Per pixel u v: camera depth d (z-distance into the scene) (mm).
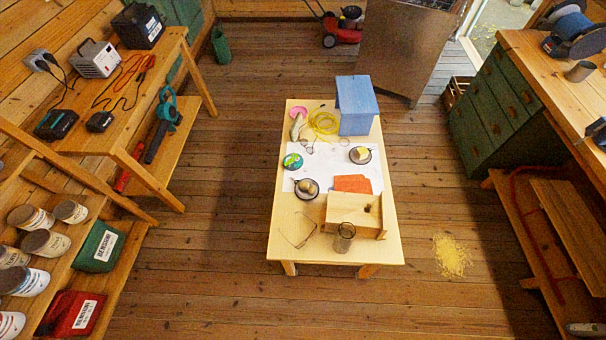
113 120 1256
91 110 1302
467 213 1831
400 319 1464
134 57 1575
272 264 1655
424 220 1807
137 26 1489
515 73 1515
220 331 1449
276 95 2622
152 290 1580
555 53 1405
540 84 1302
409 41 1963
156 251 1720
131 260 1572
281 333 1437
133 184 1740
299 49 3113
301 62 2954
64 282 1457
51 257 1157
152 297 1557
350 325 1452
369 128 1359
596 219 1391
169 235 1782
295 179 1256
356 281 1585
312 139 1405
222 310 1509
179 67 2573
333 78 2765
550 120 1300
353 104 1258
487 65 1763
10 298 1078
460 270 1610
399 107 2482
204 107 2541
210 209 1892
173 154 1884
